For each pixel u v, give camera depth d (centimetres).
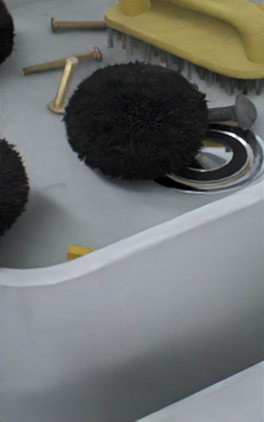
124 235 77.6
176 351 44.5
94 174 82.4
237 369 49.4
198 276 40.9
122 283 38.2
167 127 77.1
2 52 87.6
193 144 79.2
